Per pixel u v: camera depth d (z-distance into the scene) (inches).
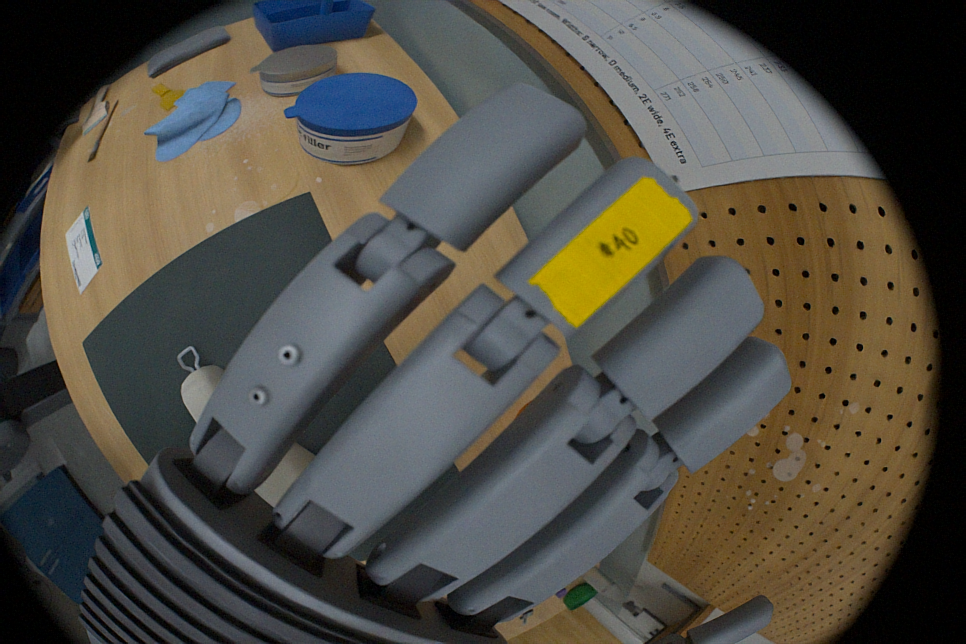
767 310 4.21
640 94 2.79
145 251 5.68
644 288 8.85
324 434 10.60
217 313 7.91
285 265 8.54
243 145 5.97
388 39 5.00
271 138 6.39
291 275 8.73
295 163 7.37
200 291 7.37
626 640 38.83
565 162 7.80
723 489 7.70
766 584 4.17
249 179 6.83
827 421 2.82
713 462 8.07
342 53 4.86
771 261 3.40
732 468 7.10
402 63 6.44
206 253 7.05
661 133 3.53
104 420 5.97
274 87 4.48
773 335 4.31
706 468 8.53
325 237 8.81
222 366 8.43
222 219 6.99
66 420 18.07
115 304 5.52
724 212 3.88
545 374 14.16
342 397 10.57
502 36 3.27
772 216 2.61
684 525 10.72
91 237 3.46
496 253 11.62
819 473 3.00
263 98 5.00
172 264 6.47
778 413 4.75
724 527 7.73
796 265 2.70
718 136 2.22
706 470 8.55
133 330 6.23
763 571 4.70
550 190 9.57
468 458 13.63
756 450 5.85
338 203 8.69
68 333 4.03
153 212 5.20
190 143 4.47
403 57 6.19
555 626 54.31
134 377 6.62
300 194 7.98
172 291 6.79
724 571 7.50
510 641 53.72
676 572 12.07
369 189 8.94
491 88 6.68
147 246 5.66
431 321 11.34
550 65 3.92
